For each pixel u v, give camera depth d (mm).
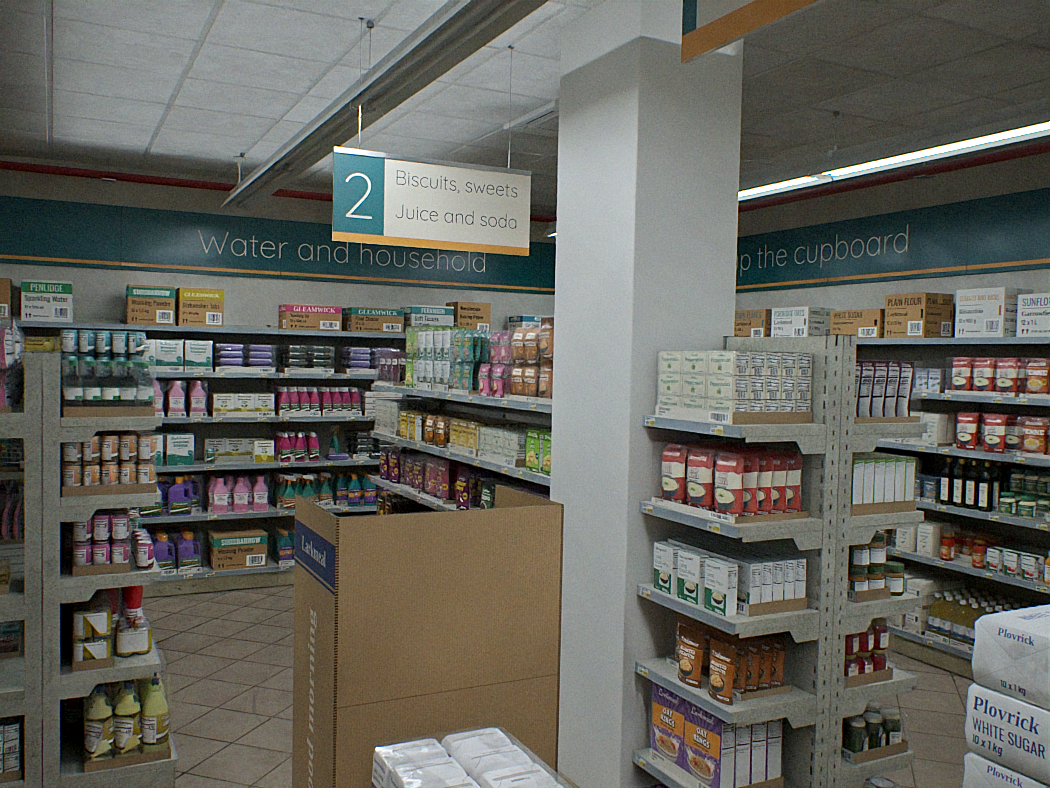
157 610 6460
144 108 5259
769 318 7181
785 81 4489
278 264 7543
